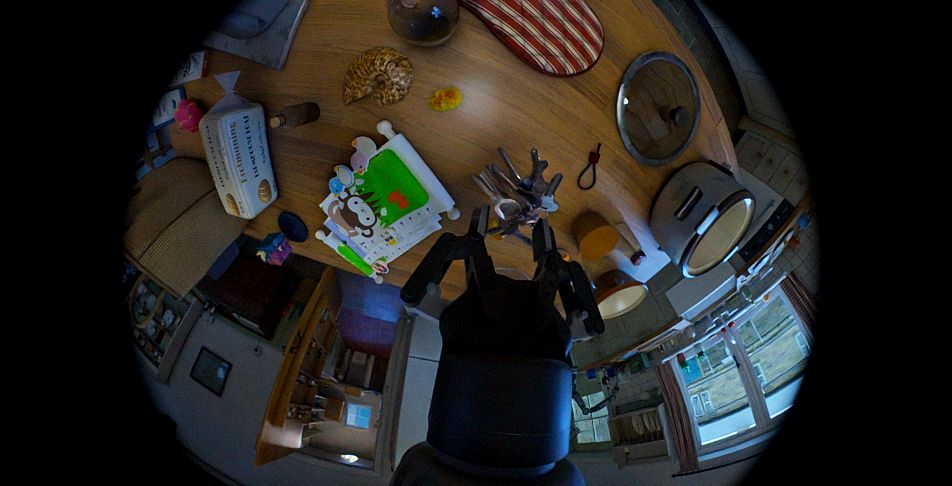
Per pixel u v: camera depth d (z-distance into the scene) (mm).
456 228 438
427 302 114
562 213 403
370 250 453
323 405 3182
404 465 56
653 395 1225
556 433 57
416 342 1908
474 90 239
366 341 3529
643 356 1432
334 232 411
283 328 1754
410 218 404
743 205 182
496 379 68
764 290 552
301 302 2008
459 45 186
